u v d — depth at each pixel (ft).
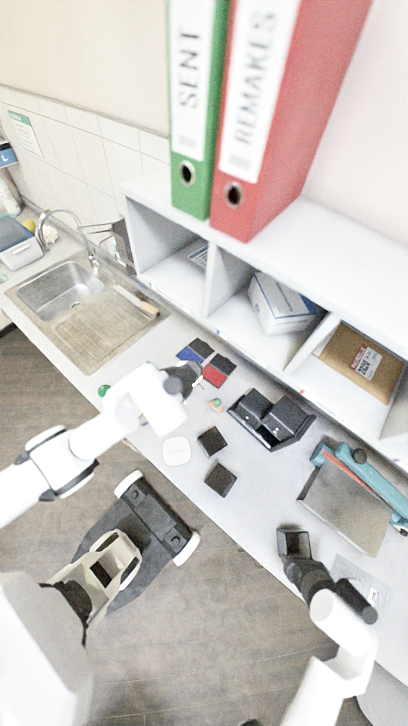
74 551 4.337
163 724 3.218
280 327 1.762
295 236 1.281
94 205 3.282
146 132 1.948
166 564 4.382
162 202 1.343
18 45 2.090
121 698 3.340
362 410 1.581
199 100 0.845
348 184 1.353
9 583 1.050
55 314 4.147
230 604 4.143
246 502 2.489
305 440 2.880
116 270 4.088
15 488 1.253
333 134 1.231
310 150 1.203
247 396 2.694
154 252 2.014
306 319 1.740
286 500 2.528
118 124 2.064
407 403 1.458
